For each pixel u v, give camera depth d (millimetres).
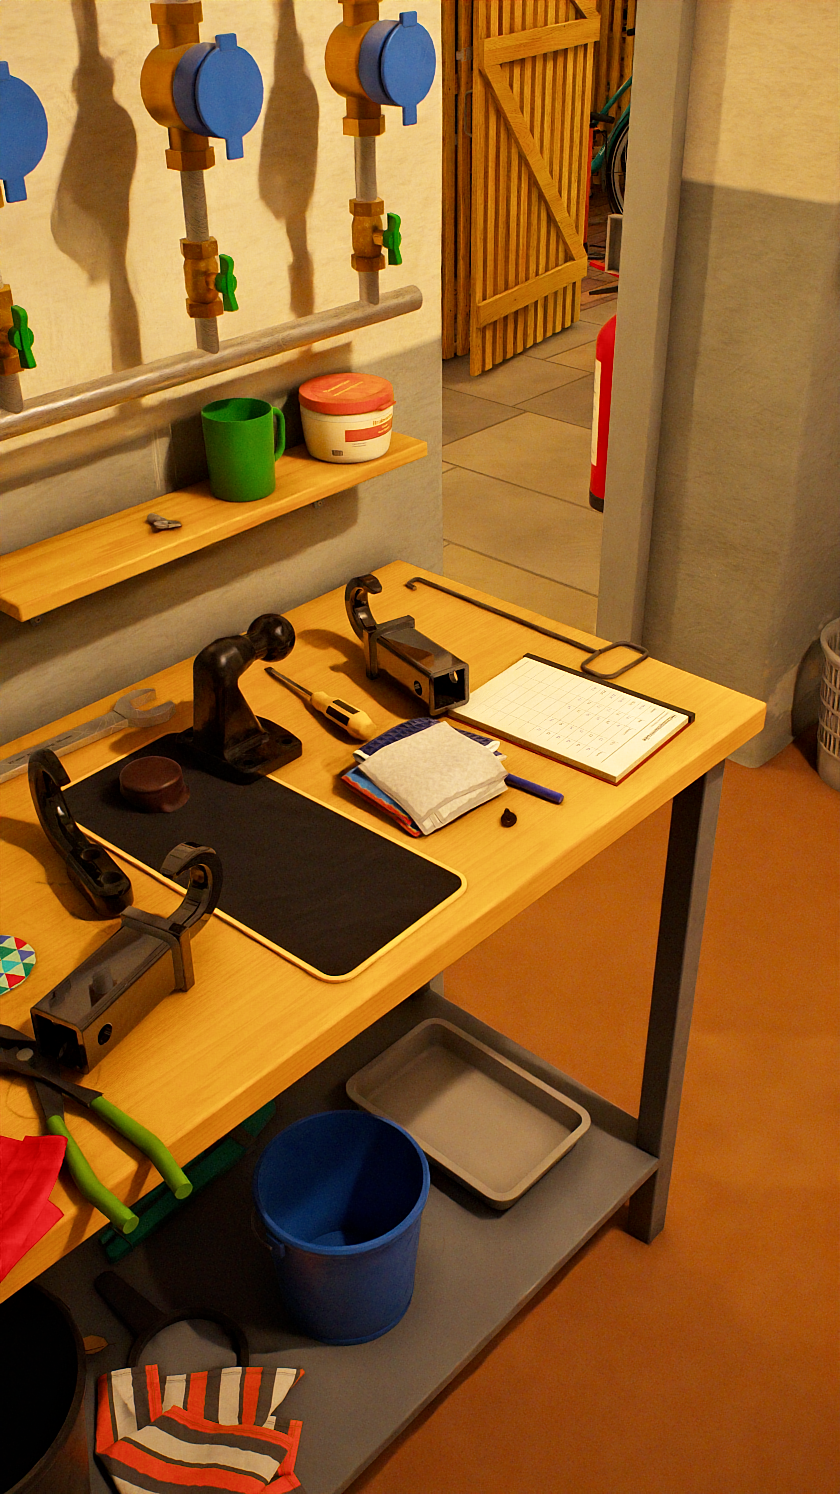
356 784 1340
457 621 1659
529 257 5185
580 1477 1674
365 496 1738
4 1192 950
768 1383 1772
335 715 1446
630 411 2747
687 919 1627
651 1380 1778
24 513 1376
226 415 1486
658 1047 1758
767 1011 2337
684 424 2724
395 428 1733
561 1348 1818
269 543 1643
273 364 1545
